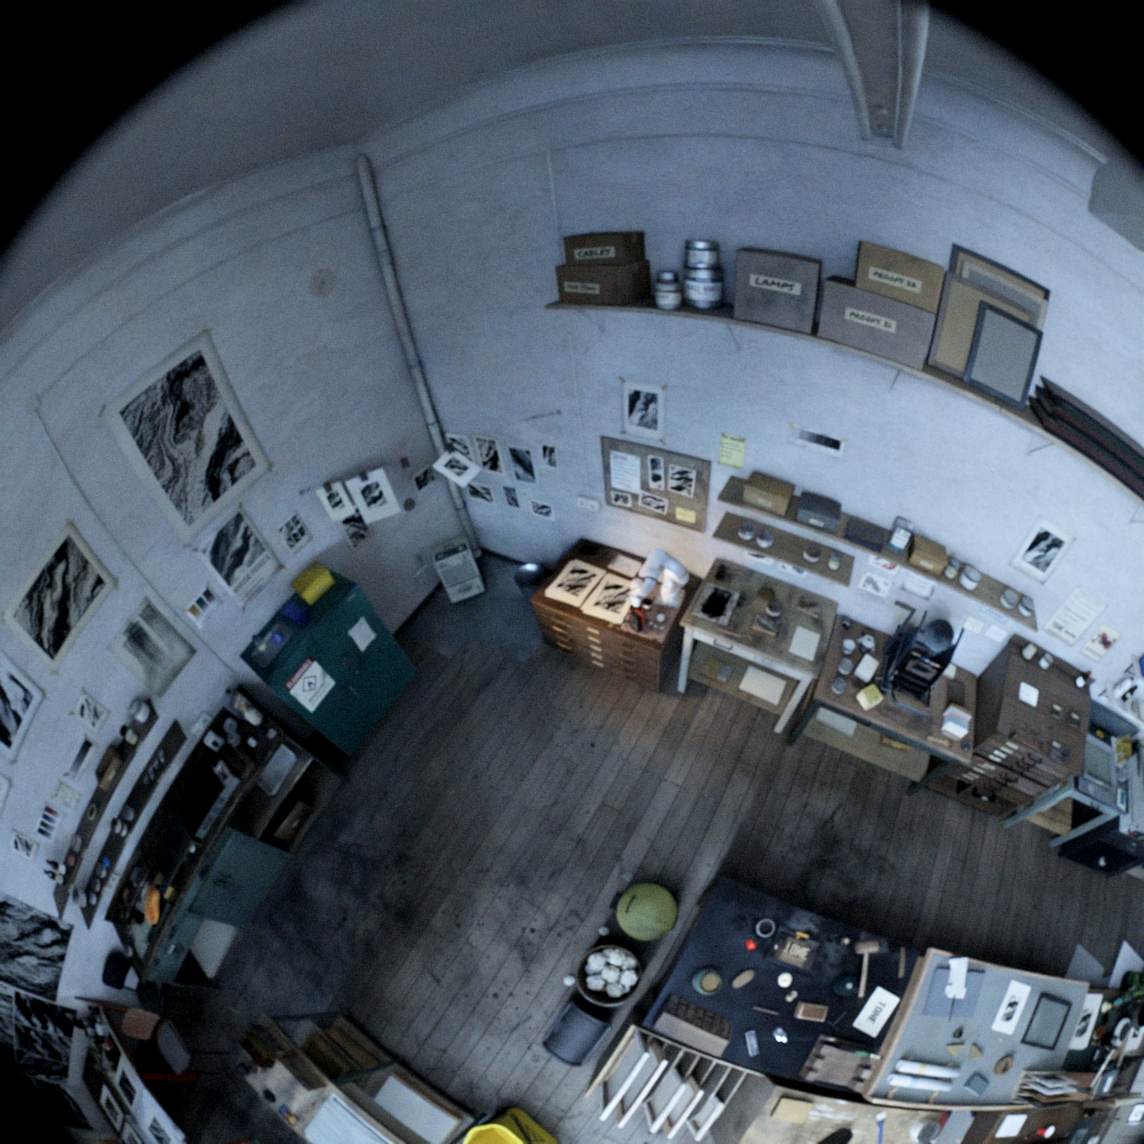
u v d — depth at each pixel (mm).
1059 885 2031
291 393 2094
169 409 1406
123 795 1694
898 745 2726
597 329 2091
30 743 974
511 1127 1485
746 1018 1438
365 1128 1075
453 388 2901
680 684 3323
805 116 727
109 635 1496
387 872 2713
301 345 1971
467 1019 2134
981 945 1987
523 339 2333
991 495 1623
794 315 1361
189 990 1921
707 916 1729
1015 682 1966
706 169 1139
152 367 1177
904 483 1897
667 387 2207
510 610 3984
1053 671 1912
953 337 1140
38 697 1035
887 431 1752
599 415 2570
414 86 663
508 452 3194
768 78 605
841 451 1976
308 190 1269
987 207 645
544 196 1499
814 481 2200
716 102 814
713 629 2650
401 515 3431
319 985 2185
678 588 3049
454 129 1169
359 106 673
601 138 1136
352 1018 2068
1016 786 2119
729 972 1572
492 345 2456
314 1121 1035
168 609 1862
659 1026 1359
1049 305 788
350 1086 1329
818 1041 1309
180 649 2009
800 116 737
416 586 3921
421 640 3866
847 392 1723
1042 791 1956
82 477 1055
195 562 1955
